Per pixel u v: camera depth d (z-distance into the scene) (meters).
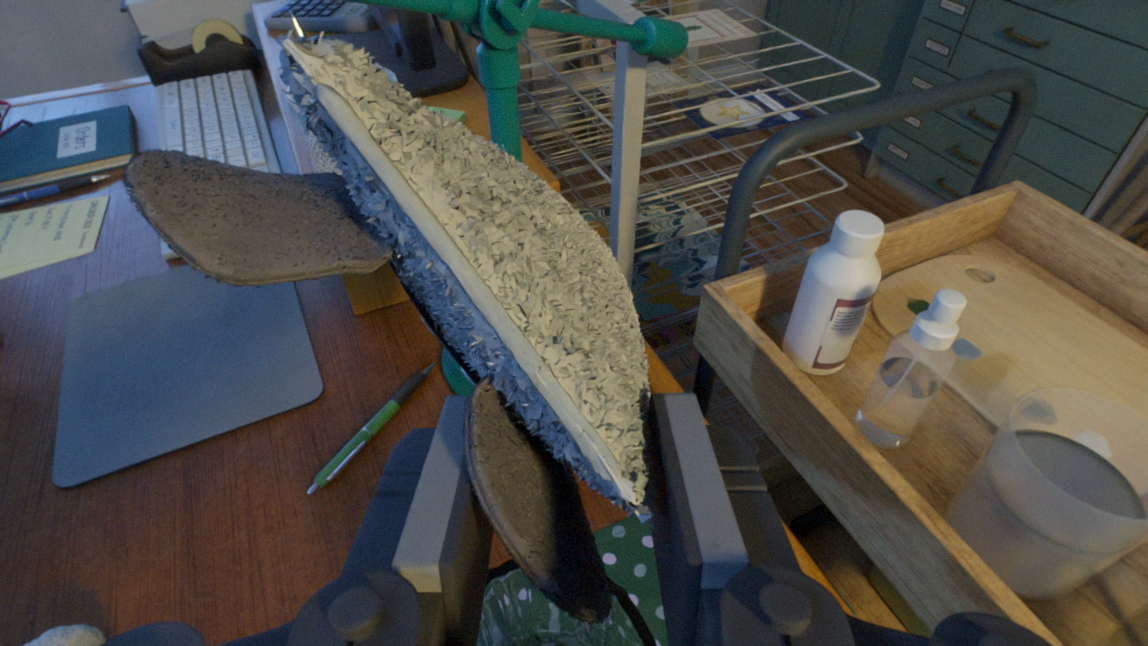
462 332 0.090
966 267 0.589
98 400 0.508
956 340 0.520
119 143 0.780
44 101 0.902
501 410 0.095
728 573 0.070
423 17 0.470
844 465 0.400
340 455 0.462
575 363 0.085
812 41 2.266
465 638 0.076
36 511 0.443
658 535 0.094
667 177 2.124
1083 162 1.482
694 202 2.017
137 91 0.921
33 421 0.499
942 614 0.360
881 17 1.983
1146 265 0.514
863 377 0.498
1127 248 0.524
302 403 0.505
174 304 0.589
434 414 0.501
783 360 0.437
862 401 0.454
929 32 1.732
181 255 0.079
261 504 0.446
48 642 0.330
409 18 0.466
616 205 0.610
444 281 0.083
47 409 0.507
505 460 0.087
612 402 0.087
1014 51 1.547
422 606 0.069
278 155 0.789
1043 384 0.487
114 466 0.464
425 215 0.078
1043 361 0.504
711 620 0.067
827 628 0.060
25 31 1.565
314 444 0.481
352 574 0.066
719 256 0.501
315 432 0.489
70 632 0.339
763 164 0.443
